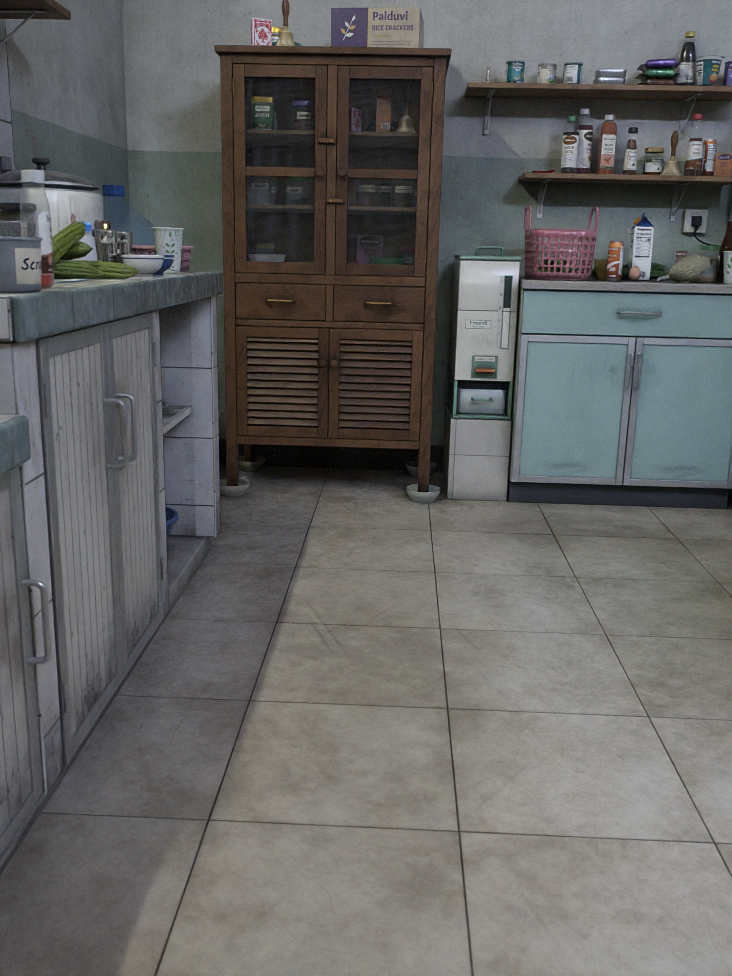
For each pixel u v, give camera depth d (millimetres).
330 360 3222
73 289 1409
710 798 1552
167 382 2571
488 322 3230
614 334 3144
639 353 3137
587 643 2158
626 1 3341
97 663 1635
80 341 1485
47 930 1221
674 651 2125
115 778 1571
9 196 2014
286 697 1866
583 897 1307
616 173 3487
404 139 3149
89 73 3094
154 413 1948
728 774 1626
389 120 3031
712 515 3248
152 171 3556
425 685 1931
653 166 3362
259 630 2188
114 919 1243
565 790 1566
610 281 3149
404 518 3126
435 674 1982
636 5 3343
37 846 1389
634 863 1382
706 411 3202
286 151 3454
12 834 1294
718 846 1427
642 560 2753
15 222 1808
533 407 3224
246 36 3423
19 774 1320
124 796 1520
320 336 3203
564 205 3523
